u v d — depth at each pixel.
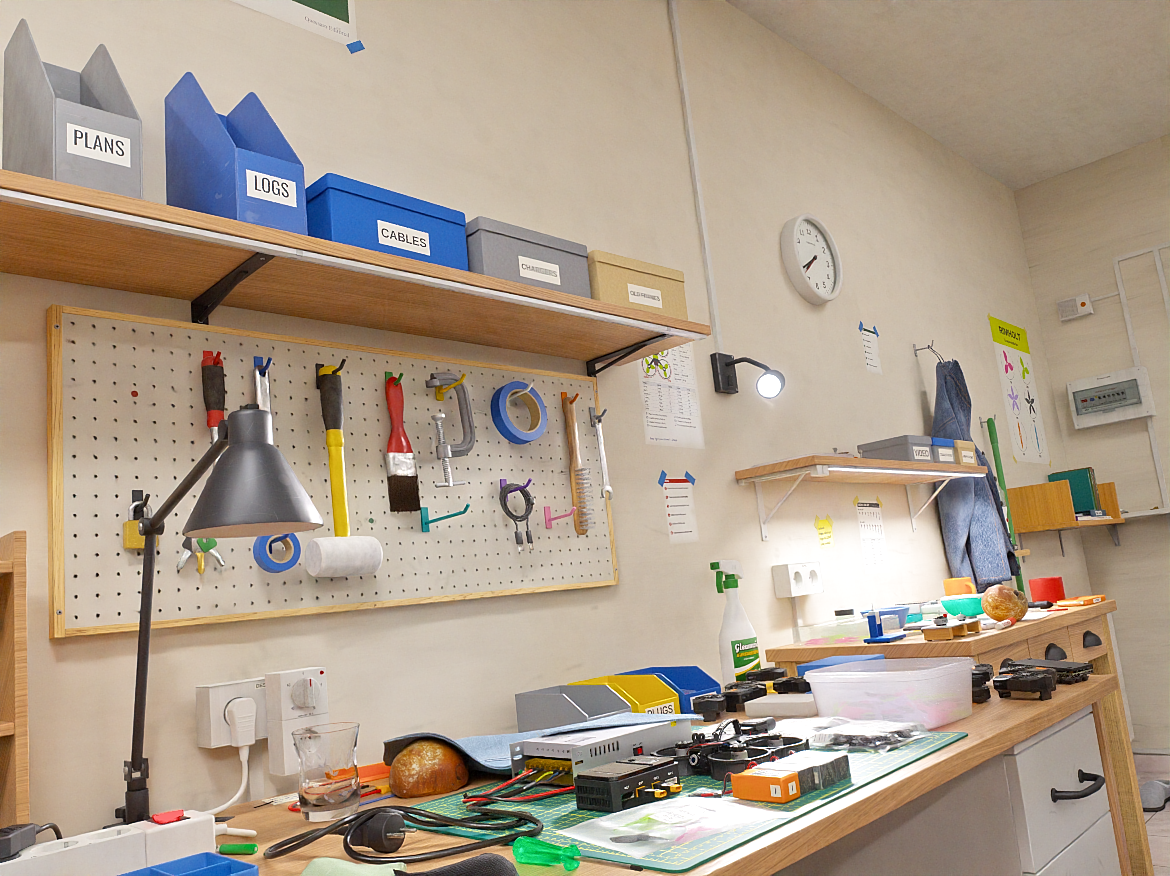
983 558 2.781
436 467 1.521
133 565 1.154
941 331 3.236
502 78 1.856
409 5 1.712
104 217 0.999
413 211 1.339
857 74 3.045
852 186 2.942
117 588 1.135
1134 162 3.818
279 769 1.182
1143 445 3.752
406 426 1.494
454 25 1.787
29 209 0.974
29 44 1.066
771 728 1.153
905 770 0.985
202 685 1.202
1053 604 2.379
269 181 1.148
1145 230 3.779
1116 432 3.827
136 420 1.191
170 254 1.131
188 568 1.202
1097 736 1.498
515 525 1.619
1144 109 3.494
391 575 1.420
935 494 2.733
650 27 2.282
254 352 1.328
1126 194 3.836
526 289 1.431
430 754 1.137
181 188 1.242
